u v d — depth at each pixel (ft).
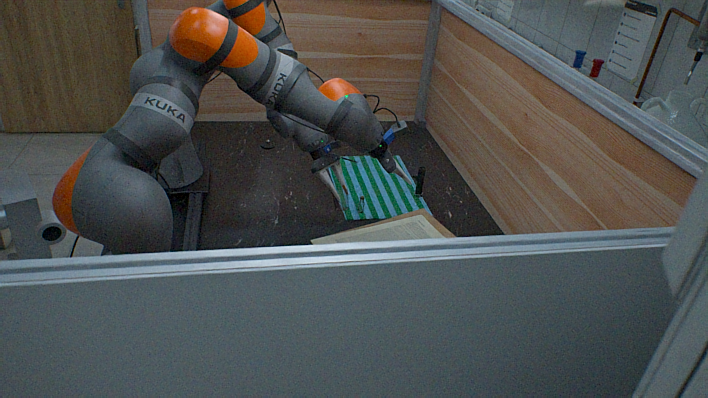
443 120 7.997
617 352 2.850
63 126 13.169
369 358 2.477
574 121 4.882
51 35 12.059
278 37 5.379
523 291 2.451
